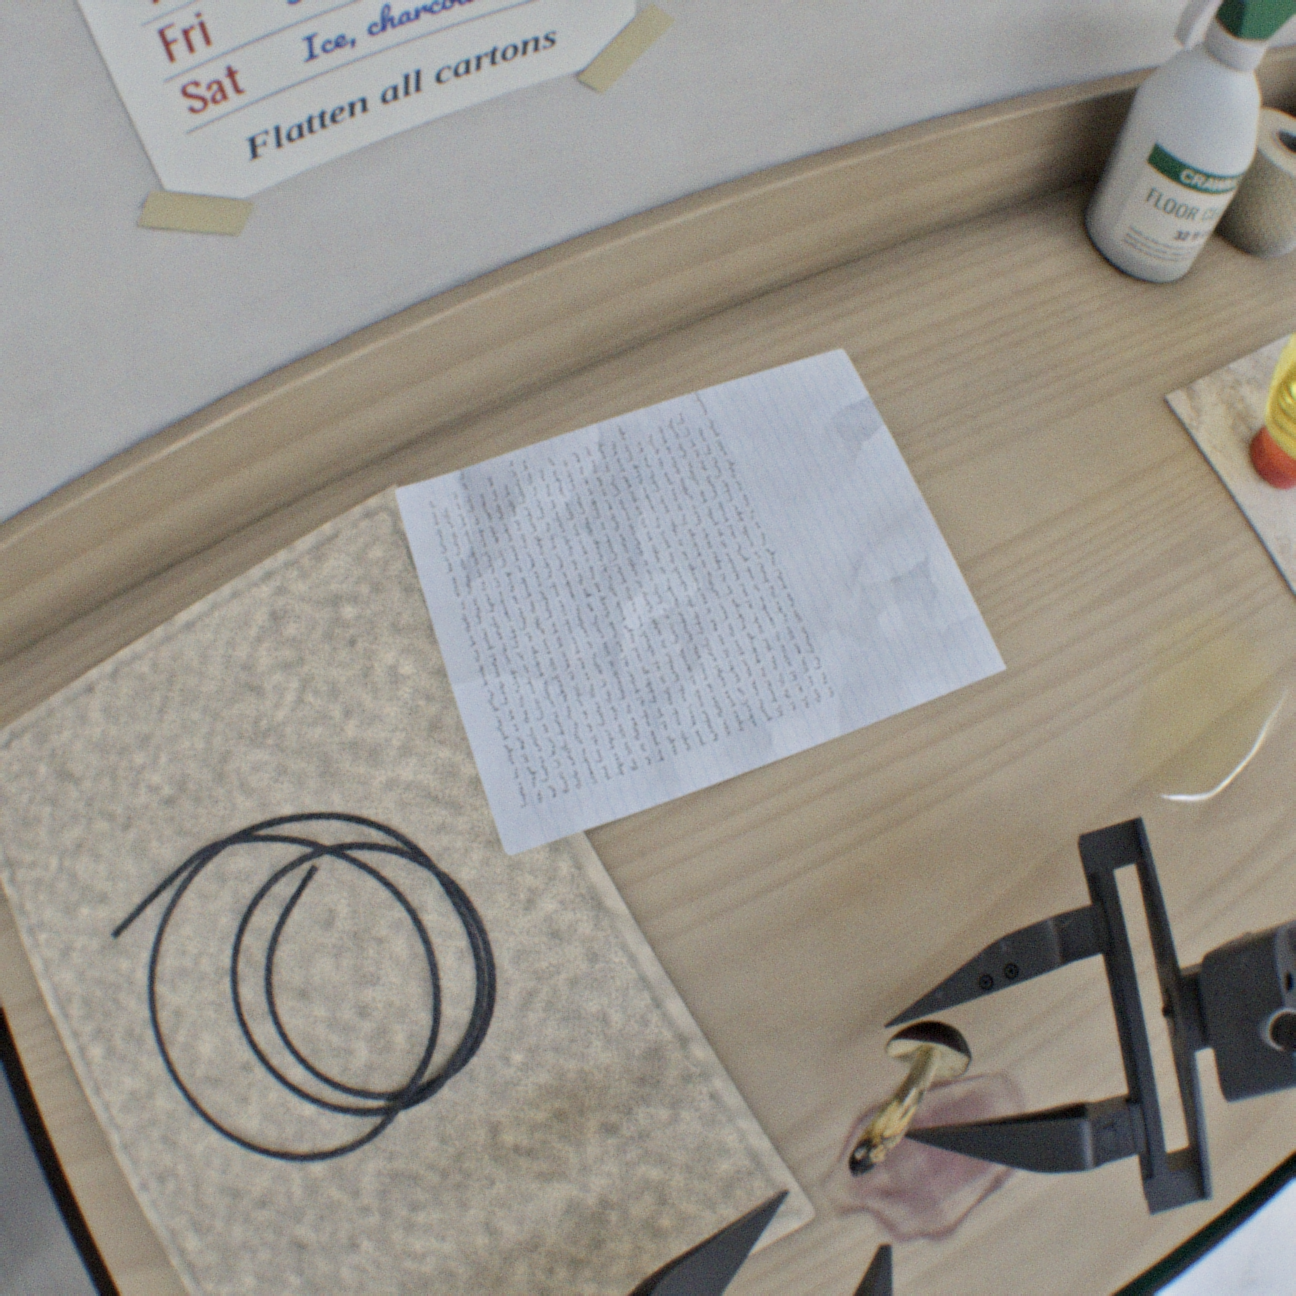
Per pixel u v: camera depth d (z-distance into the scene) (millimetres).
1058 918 343
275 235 416
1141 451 579
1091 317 614
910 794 511
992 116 547
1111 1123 313
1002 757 517
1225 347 608
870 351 603
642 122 463
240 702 529
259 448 512
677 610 546
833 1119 456
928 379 596
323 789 512
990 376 596
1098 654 535
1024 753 517
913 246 632
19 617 515
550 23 381
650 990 477
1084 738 519
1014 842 501
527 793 510
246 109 346
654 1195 442
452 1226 436
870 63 488
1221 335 611
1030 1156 320
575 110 437
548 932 487
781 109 496
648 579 553
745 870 500
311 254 439
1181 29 444
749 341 605
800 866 500
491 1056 466
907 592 548
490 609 546
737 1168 446
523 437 585
